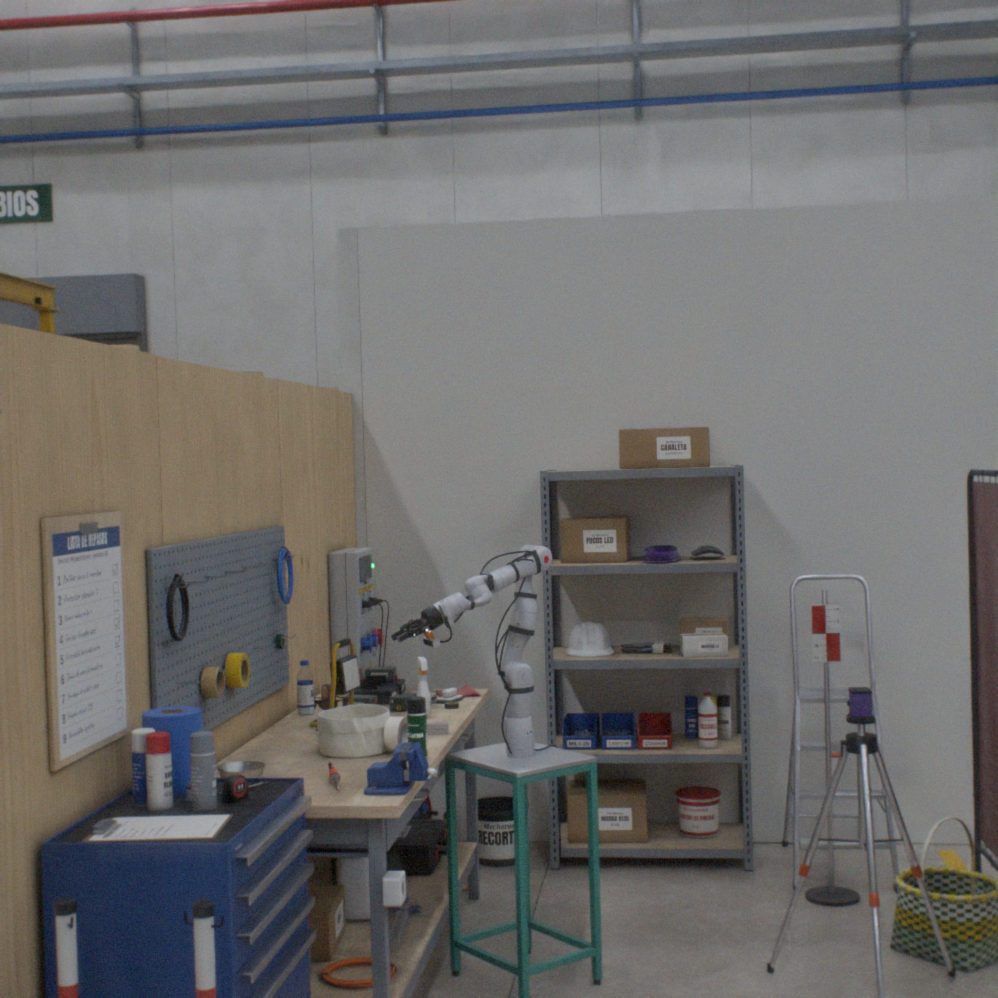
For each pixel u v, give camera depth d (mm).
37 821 3344
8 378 3252
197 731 3832
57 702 3430
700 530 6593
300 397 5815
